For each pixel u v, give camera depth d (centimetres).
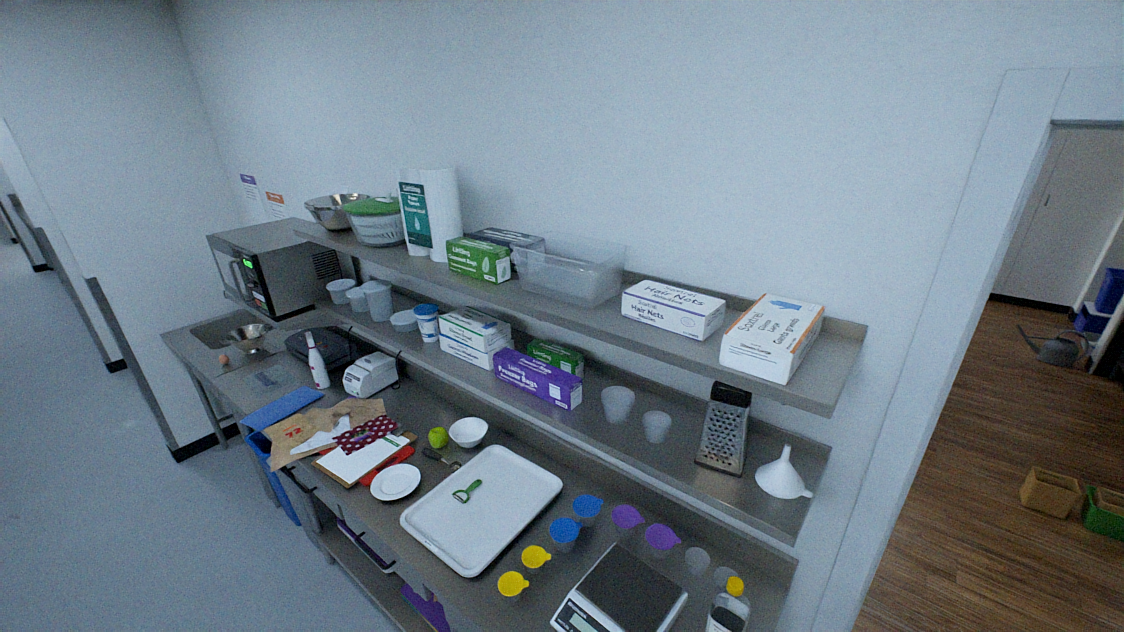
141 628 213.4
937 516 257.3
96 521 267.9
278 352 256.6
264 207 270.4
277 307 197.6
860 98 83.7
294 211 247.2
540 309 114.6
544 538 146.7
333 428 193.6
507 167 142.3
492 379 144.9
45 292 588.1
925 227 84.6
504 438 188.9
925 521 254.6
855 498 111.2
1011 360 395.6
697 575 134.5
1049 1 66.6
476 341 146.5
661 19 99.7
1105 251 424.7
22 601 226.2
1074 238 442.7
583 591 124.2
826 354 92.7
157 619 216.9
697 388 128.1
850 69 83.1
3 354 447.0
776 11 86.8
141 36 244.7
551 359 142.3
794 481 101.3
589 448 166.1
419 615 191.6
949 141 78.4
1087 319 421.5
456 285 132.5
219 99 255.3
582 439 122.3
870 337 96.7
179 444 306.9
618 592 123.8
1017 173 73.9
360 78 171.4
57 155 232.6
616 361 143.1
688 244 114.5
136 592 229.0
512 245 133.8
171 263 279.1
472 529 148.8
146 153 257.9
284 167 236.0
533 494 160.9
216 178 285.4
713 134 101.6
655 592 123.5
